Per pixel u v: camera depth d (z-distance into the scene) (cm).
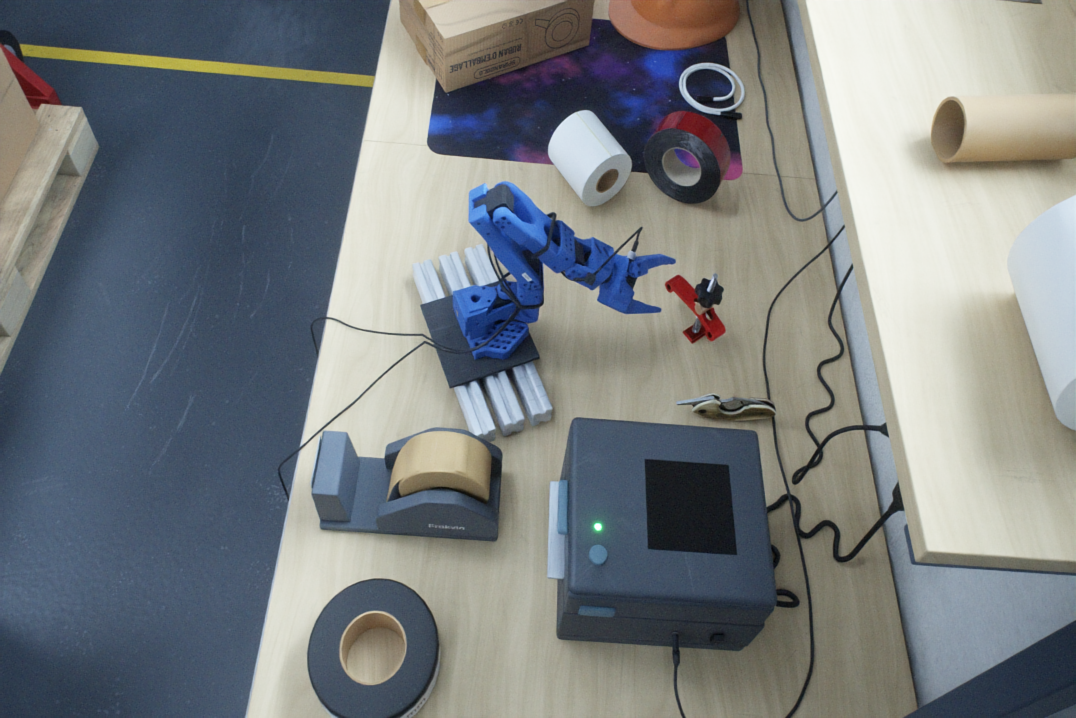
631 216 137.4
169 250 237.4
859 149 63.9
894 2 74.2
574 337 124.0
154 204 245.7
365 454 111.6
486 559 105.3
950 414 51.9
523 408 117.0
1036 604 81.0
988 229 60.5
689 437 97.4
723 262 133.6
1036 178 63.6
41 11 286.5
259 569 191.7
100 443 205.1
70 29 282.8
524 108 148.9
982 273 58.2
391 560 104.3
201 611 185.9
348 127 268.1
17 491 197.2
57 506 196.0
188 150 257.9
